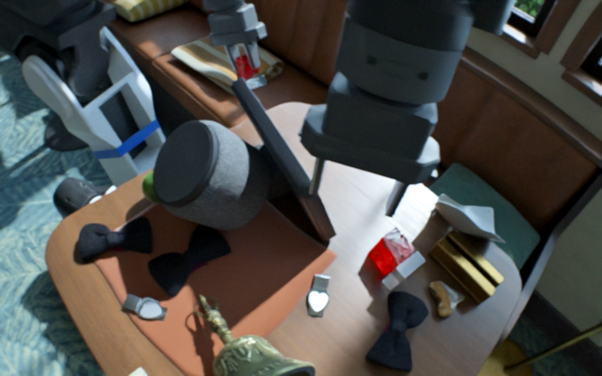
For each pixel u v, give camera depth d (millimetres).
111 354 393
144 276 470
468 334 482
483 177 1036
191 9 1697
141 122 666
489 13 193
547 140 841
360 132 271
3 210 1265
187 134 453
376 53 209
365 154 281
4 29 462
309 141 293
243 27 595
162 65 1327
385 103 243
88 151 1557
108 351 394
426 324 486
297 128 716
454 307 499
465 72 943
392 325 458
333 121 271
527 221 975
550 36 790
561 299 1167
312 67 1330
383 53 207
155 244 505
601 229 933
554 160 854
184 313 448
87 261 464
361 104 251
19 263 1138
